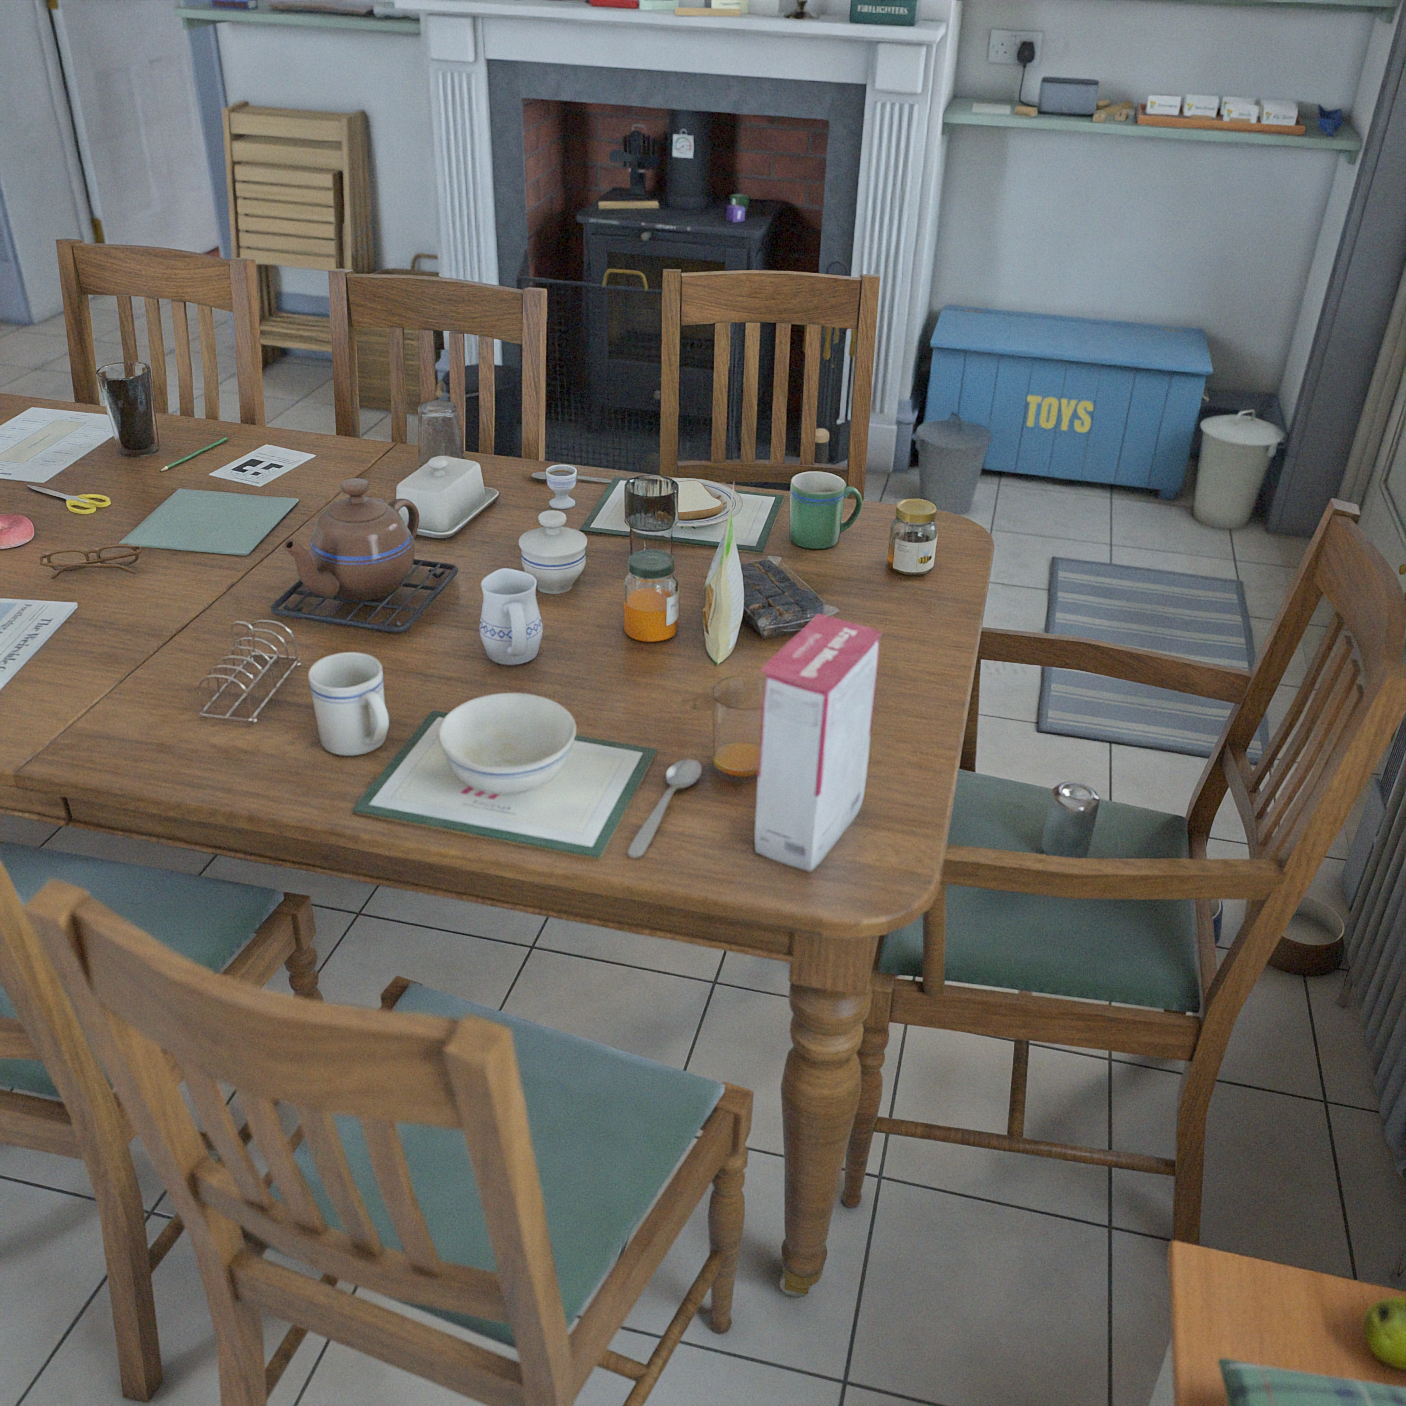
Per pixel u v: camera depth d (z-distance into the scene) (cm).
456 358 266.0
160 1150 131.4
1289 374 422.7
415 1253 123.5
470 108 408.7
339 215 463.9
